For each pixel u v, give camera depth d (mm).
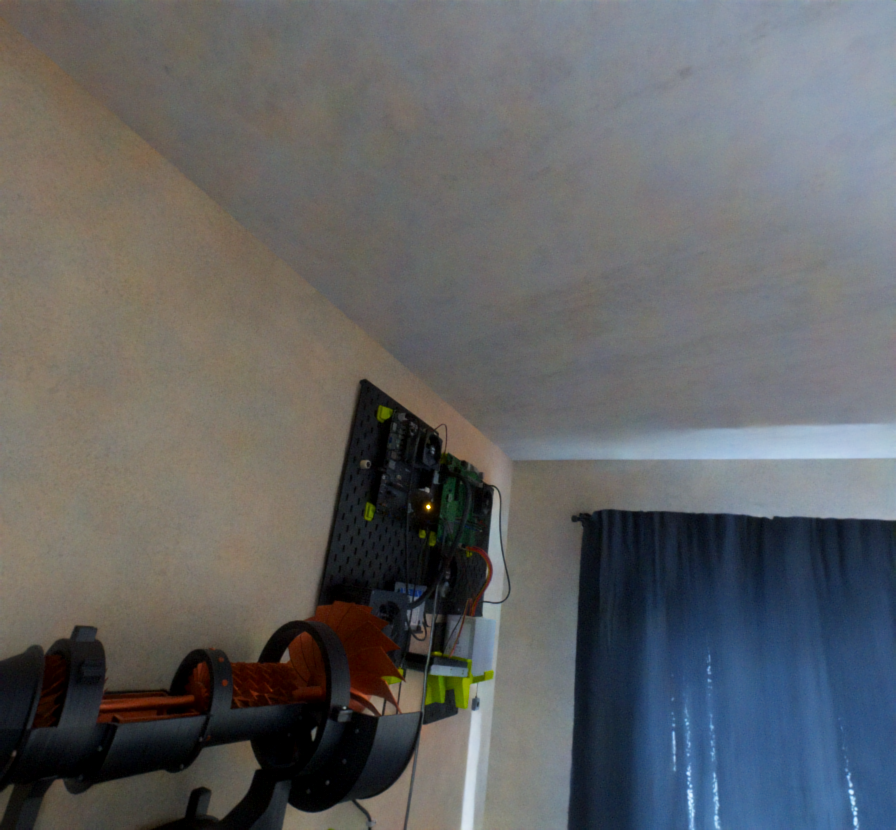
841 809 1122
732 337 936
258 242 841
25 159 549
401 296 949
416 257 832
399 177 675
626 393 1228
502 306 937
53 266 569
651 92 523
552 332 1002
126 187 647
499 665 1680
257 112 608
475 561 1543
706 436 1431
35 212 555
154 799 644
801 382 1064
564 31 479
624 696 1388
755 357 993
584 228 720
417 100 566
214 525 741
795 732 1182
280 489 860
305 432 921
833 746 1163
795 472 1495
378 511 1057
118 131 641
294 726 598
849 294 781
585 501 1747
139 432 648
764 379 1073
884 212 628
